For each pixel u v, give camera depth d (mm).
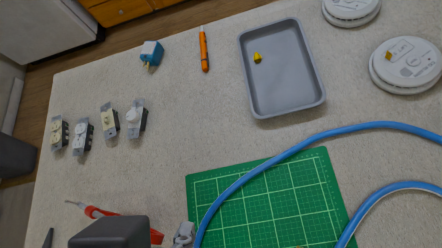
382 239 472
